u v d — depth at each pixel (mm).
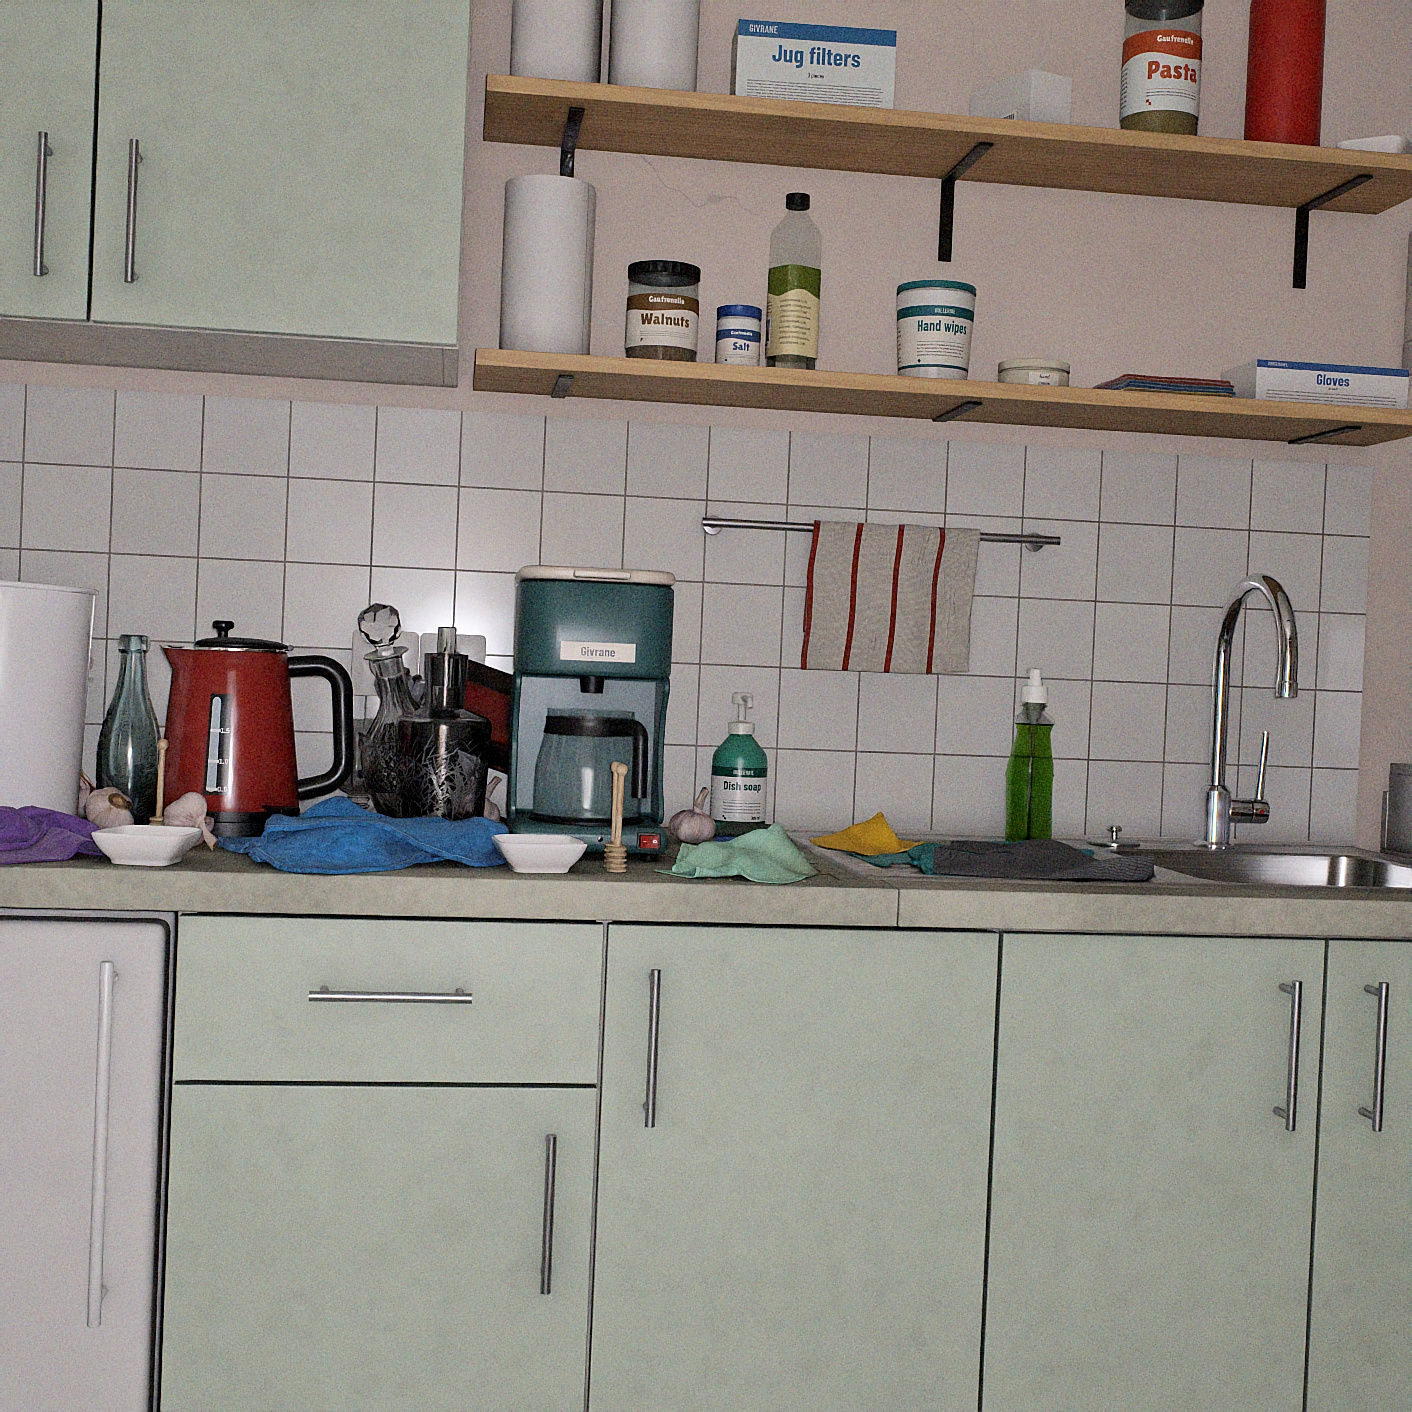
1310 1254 1885
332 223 2000
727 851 1848
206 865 1750
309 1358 1733
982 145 2247
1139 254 2465
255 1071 1720
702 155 2357
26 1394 1709
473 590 2339
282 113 1989
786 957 1790
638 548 2368
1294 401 2327
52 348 2155
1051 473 2445
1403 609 2531
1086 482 2452
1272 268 2492
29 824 1791
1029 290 2444
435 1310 1749
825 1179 1801
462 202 2021
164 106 1971
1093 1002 1837
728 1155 1787
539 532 2349
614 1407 1776
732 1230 1789
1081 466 2451
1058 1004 1831
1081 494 2452
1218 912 1843
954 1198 1821
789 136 2257
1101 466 2455
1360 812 2529
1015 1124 1828
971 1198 1823
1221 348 2485
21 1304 1707
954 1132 1819
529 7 2191
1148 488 2465
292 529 2305
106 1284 1718
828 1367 1806
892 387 2201
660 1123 1776
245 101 1983
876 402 2295
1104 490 2456
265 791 1990
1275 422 2323
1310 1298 1881
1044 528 2445
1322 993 1872
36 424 2258
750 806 2240
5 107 1948
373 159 2004
